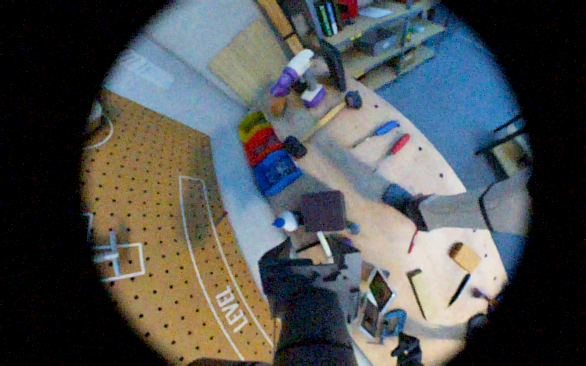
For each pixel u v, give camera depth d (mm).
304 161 509
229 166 463
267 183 542
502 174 591
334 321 63
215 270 187
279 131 585
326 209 339
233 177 449
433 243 289
